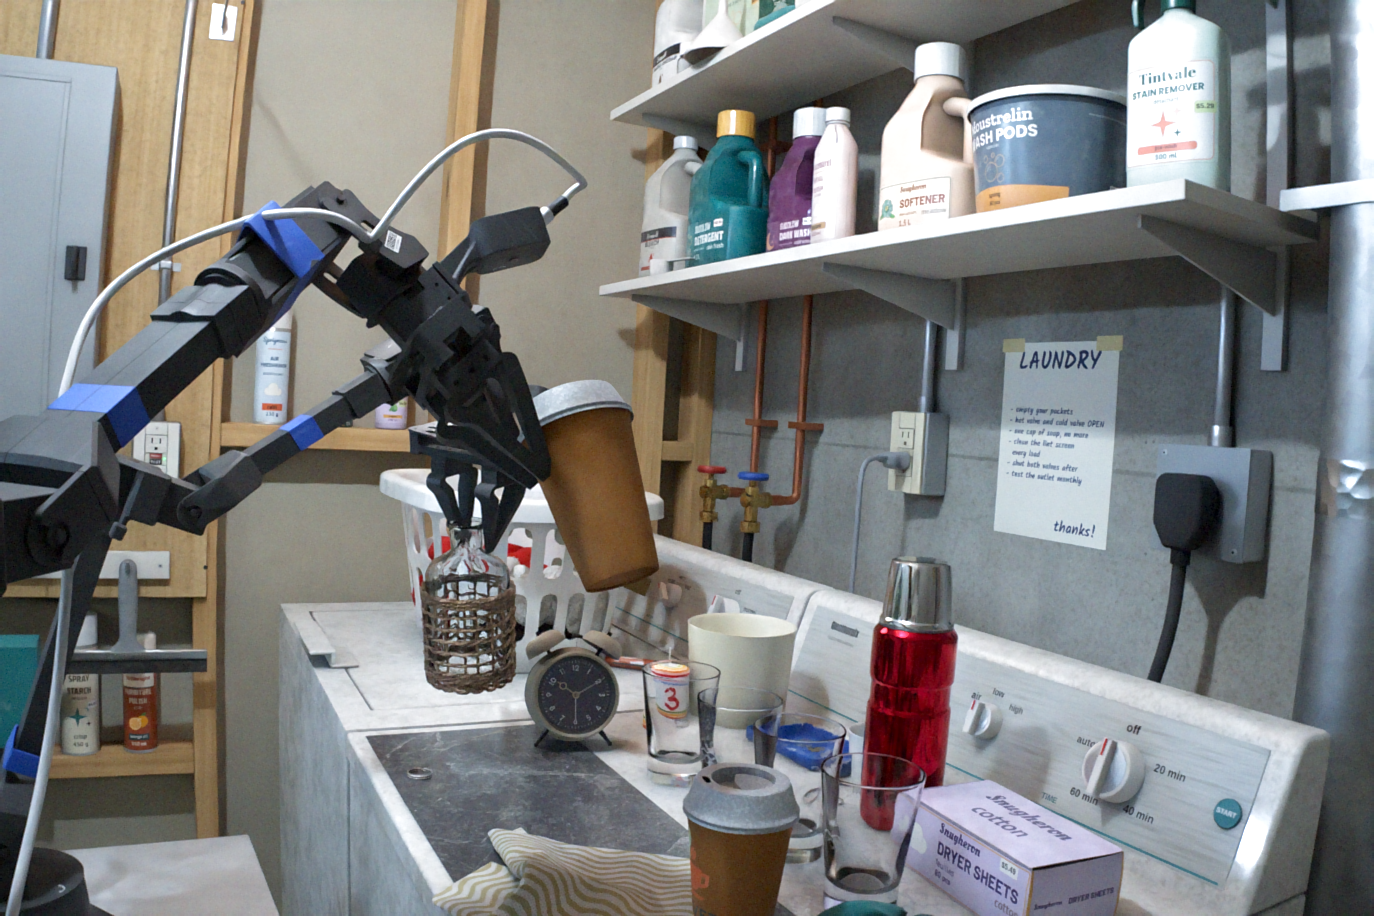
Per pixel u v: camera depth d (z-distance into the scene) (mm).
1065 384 1243
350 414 866
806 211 1447
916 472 1424
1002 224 984
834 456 1678
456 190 1780
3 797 704
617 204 2001
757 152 1635
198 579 1612
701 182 1642
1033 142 989
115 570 1538
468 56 1772
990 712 971
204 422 1603
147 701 1602
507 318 1915
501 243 644
